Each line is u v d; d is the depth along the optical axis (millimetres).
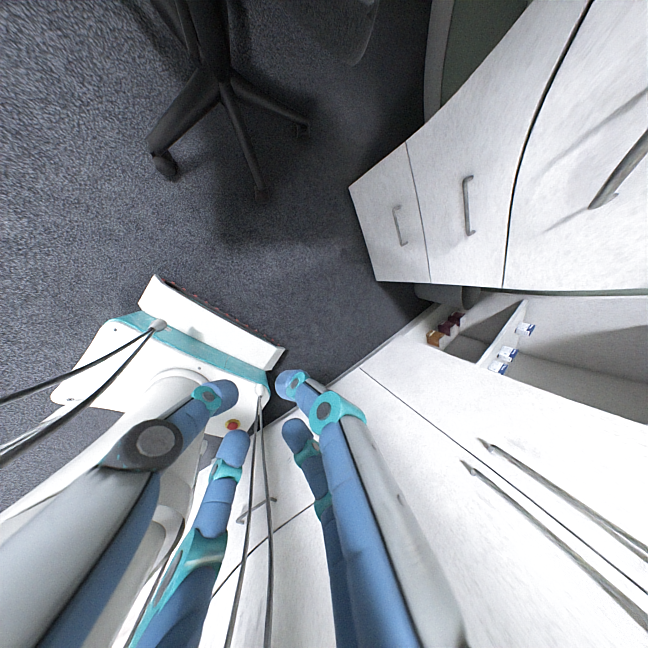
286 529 363
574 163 225
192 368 376
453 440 400
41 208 340
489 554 248
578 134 218
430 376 603
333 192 629
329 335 811
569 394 619
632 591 225
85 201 355
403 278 664
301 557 314
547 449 308
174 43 359
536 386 684
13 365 385
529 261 301
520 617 222
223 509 58
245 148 397
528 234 283
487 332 985
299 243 633
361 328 886
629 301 529
